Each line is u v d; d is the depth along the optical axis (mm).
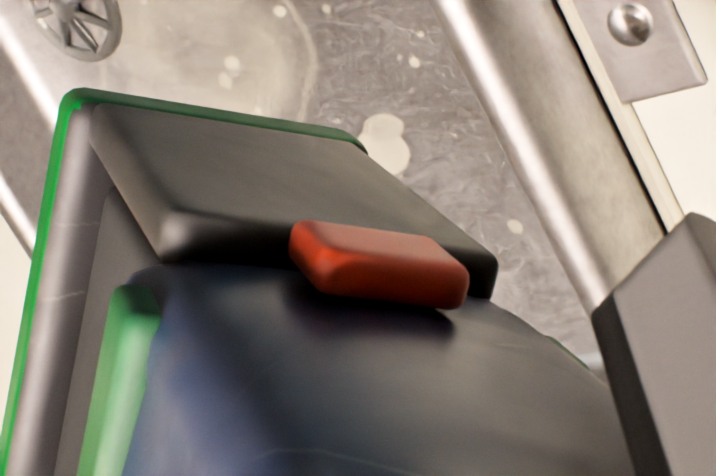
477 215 426
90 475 96
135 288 97
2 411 644
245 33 437
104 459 94
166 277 98
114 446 94
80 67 486
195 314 90
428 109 415
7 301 595
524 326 102
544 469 74
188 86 463
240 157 123
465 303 104
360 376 81
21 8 487
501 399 82
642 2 361
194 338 88
